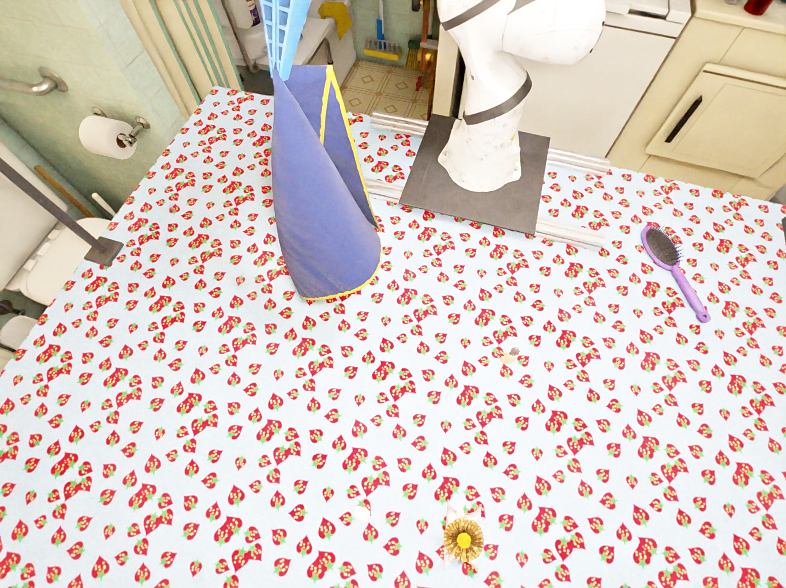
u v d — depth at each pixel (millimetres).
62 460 651
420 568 582
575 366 719
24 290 1384
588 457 649
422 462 649
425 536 601
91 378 715
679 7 1210
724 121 1453
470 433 668
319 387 706
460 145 805
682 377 707
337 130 408
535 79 1534
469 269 812
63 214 716
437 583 573
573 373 713
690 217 868
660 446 655
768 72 1300
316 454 655
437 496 626
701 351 729
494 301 779
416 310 772
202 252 836
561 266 814
